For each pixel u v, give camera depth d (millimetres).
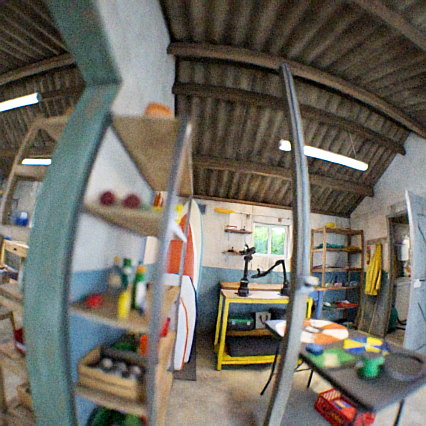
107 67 674
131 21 652
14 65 1191
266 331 2388
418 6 340
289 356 805
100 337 833
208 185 3133
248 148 2596
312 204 3282
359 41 856
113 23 530
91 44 534
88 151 674
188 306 1819
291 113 1196
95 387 522
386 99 1454
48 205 604
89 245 771
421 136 1652
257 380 1418
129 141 970
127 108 951
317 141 2342
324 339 957
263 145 2528
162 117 778
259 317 2518
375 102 1428
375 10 436
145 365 778
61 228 589
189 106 2164
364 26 675
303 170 1061
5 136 2297
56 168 644
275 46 1262
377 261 2326
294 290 913
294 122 1175
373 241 2617
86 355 659
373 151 2283
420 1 313
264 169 2671
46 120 757
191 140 2501
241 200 3302
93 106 733
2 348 478
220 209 3206
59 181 632
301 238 975
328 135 2272
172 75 1735
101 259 894
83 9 367
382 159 2371
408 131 1921
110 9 462
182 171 1310
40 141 2448
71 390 444
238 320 2449
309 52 1226
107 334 926
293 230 1046
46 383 407
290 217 3315
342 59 1170
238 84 1906
